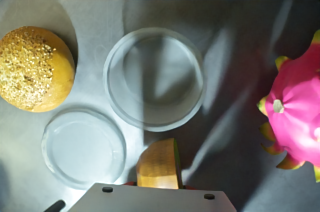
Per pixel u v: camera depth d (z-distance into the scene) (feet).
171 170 0.691
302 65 0.602
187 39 0.785
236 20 0.764
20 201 0.945
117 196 0.489
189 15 0.770
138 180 0.742
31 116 0.867
